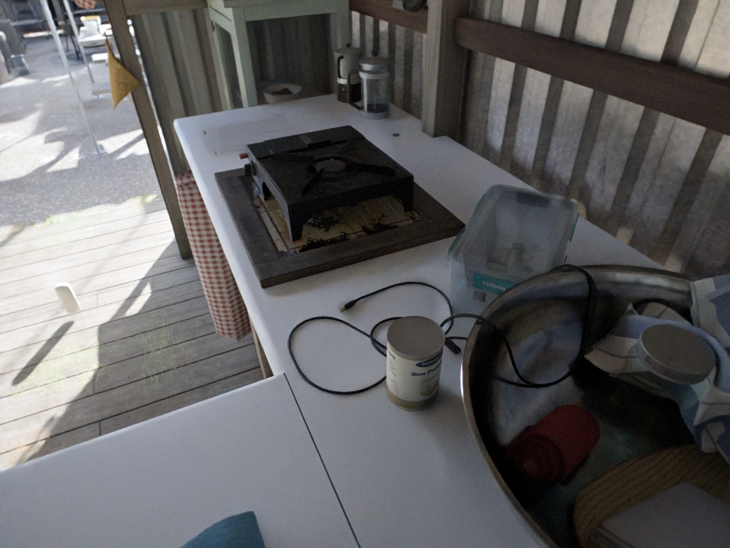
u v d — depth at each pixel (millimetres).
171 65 2012
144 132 2072
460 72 1333
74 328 2089
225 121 1575
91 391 1804
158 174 2199
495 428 563
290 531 512
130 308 2191
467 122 1387
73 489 554
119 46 1855
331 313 796
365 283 859
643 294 666
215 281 1700
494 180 1182
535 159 1180
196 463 579
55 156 3681
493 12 1175
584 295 675
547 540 375
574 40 1002
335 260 884
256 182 1144
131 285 2333
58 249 2608
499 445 548
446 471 565
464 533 506
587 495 528
